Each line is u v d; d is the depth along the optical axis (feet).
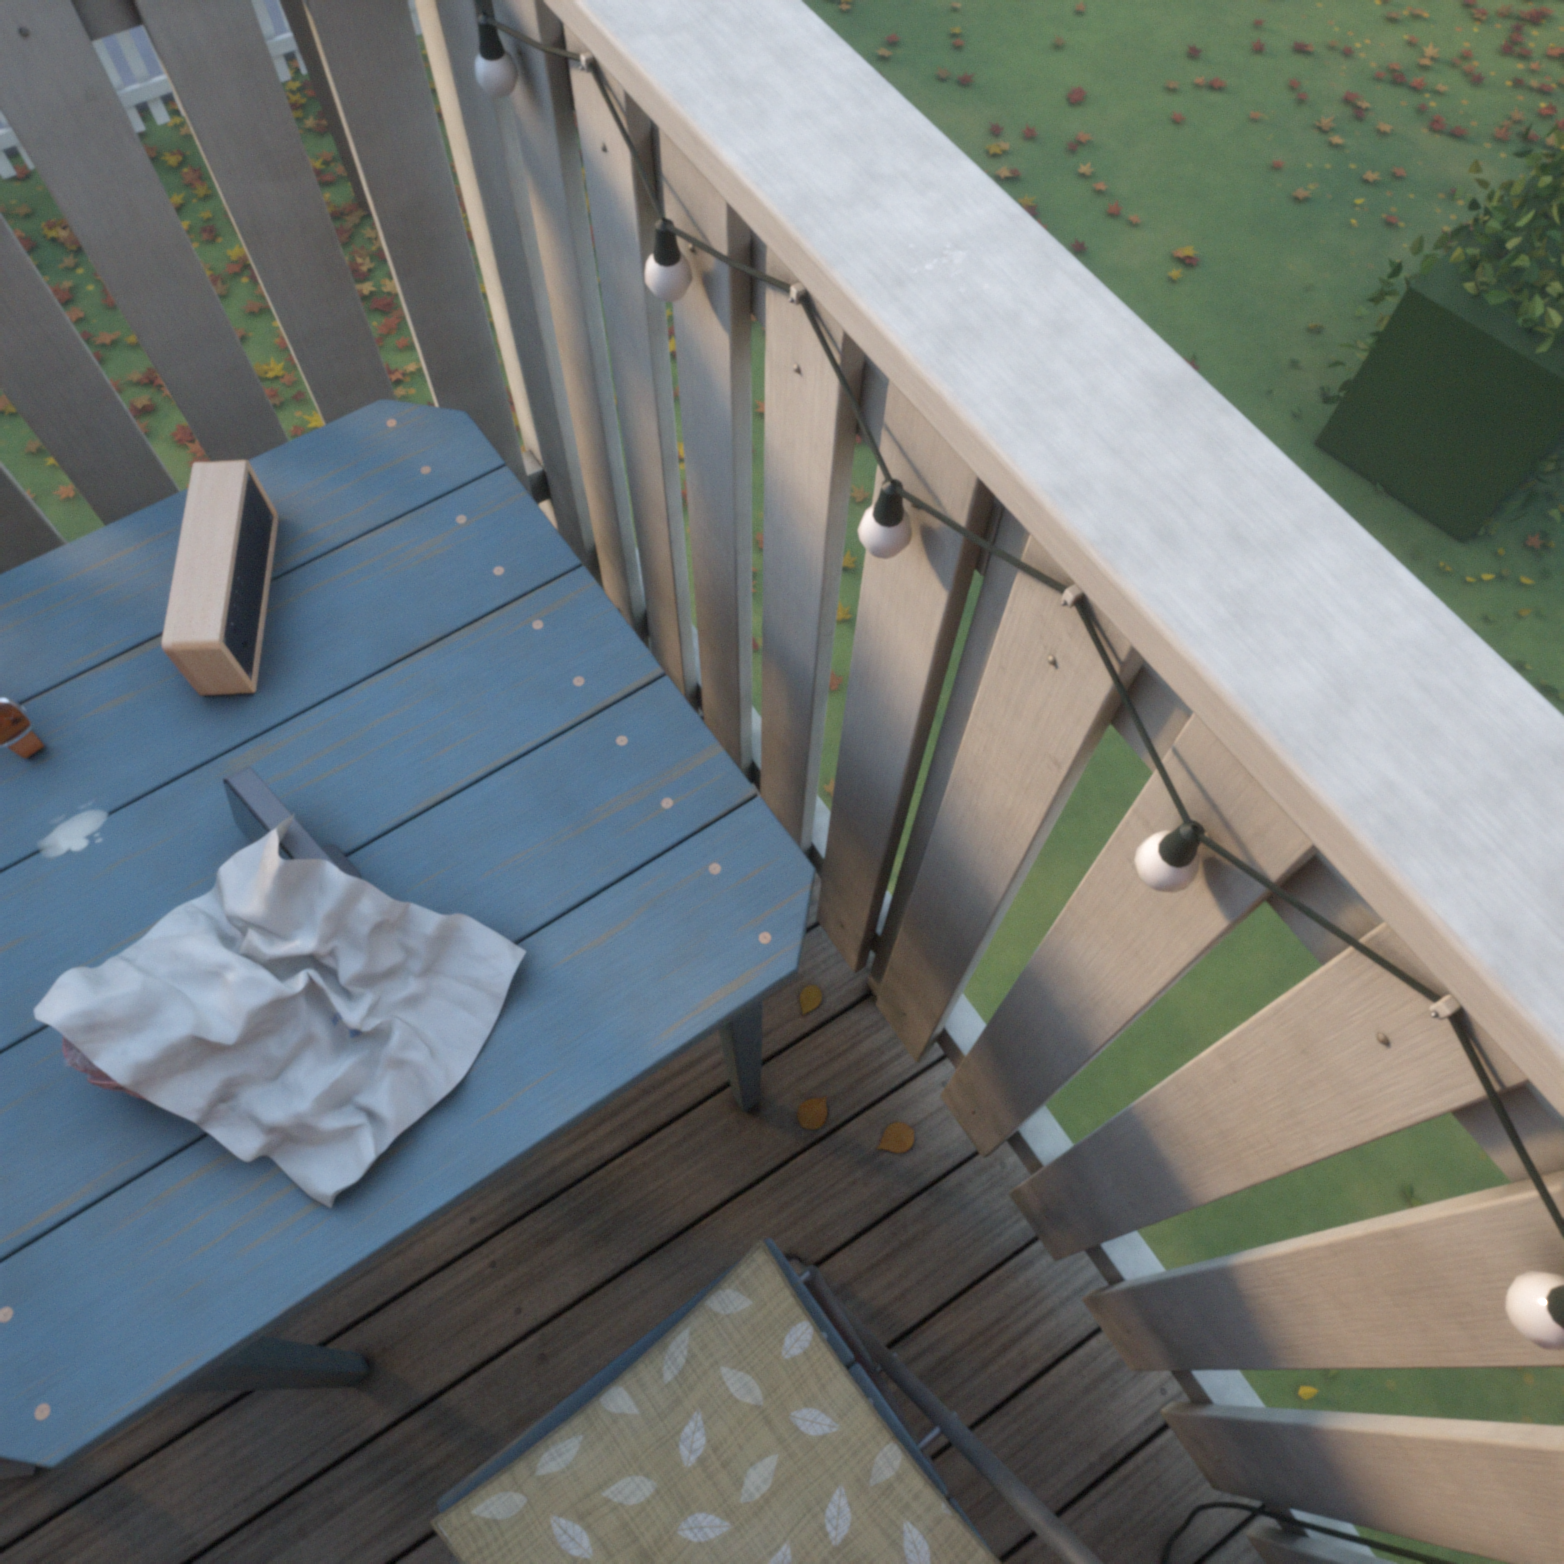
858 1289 4.827
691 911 3.029
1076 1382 4.692
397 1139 2.766
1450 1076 1.986
